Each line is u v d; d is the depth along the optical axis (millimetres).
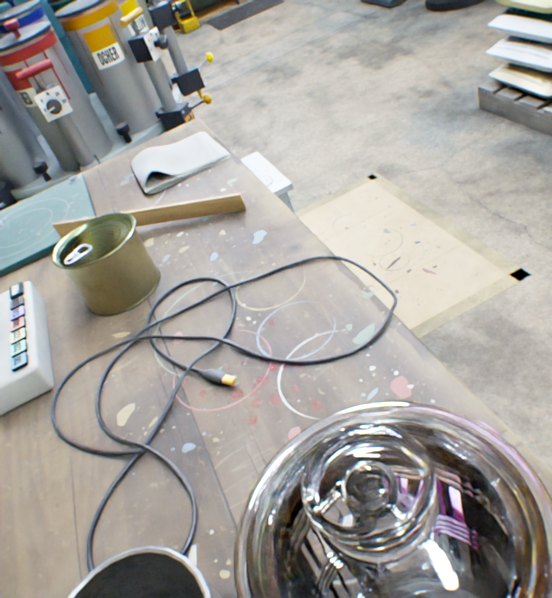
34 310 696
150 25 5870
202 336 605
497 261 1857
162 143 1065
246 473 469
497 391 1501
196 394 554
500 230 1967
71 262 663
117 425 556
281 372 541
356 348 528
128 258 668
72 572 451
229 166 905
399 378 493
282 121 3211
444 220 2100
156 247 787
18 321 666
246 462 477
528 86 2315
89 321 703
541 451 1345
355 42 3797
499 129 2449
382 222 2210
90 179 1042
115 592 309
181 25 5396
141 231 835
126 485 498
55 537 481
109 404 582
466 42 3238
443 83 2942
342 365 524
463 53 3140
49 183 1232
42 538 484
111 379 609
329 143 2837
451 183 2263
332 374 520
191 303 666
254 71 3990
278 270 658
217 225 780
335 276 622
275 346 570
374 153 2626
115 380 606
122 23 1141
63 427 577
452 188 2236
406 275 1943
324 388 511
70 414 588
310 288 620
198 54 4741
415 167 2431
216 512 451
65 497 509
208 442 506
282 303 615
